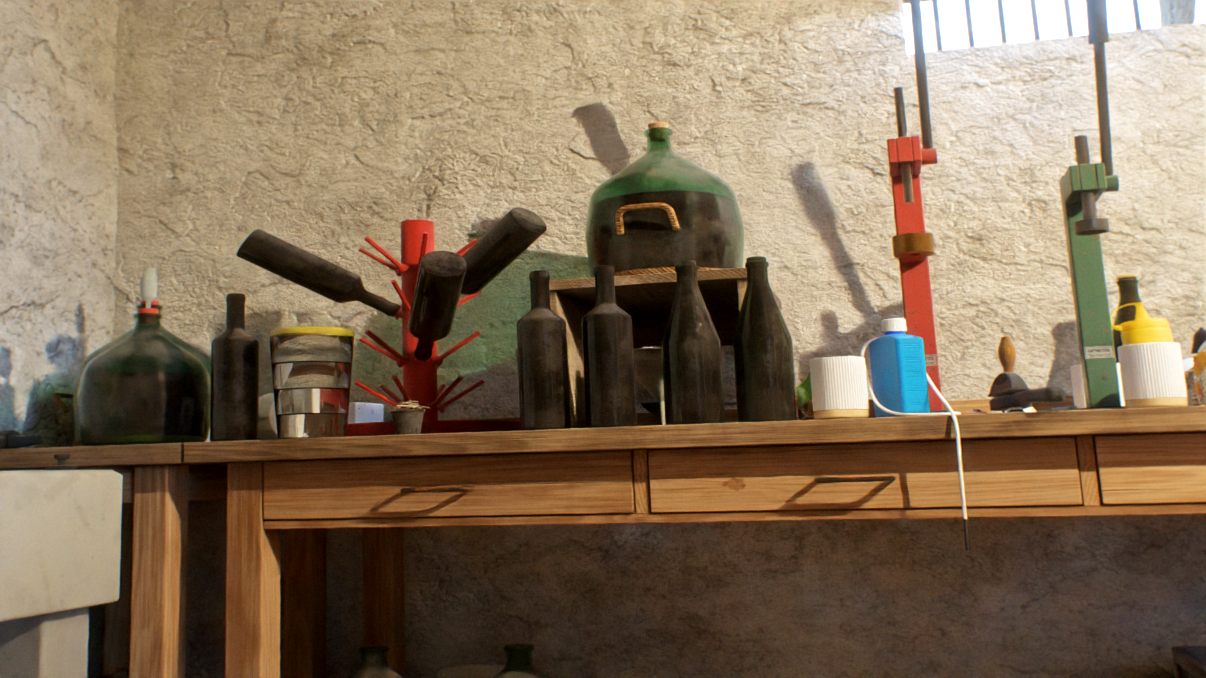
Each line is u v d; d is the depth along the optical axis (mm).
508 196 2452
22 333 2360
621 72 2434
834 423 1607
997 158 2216
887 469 1619
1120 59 2198
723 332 2179
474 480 1760
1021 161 2203
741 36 2380
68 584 1645
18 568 1556
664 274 1840
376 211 2518
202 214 2623
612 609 2251
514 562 2314
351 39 2601
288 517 1823
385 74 2563
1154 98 2170
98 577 1706
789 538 2196
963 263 2203
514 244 1974
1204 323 2089
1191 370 1706
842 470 1633
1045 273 2170
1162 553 2043
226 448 1824
